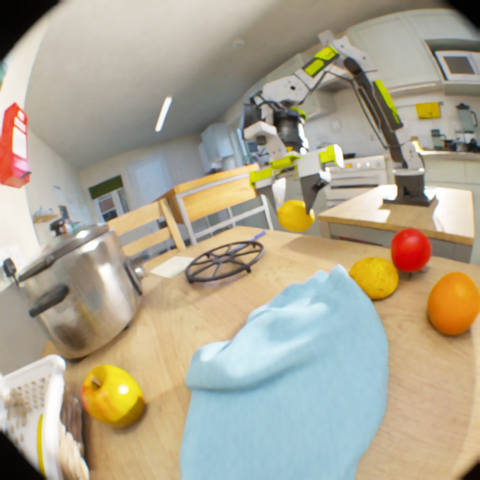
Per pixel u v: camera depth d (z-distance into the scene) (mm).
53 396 70
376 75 279
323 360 145
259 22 889
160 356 212
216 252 542
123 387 123
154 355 215
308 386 129
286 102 298
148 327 279
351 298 210
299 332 180
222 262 417
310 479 52
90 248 231
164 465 74
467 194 328
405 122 1143
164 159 3788
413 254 189
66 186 1919
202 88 2011
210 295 334
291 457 77
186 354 210
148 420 120
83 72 677
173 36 832
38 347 228
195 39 971
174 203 901
